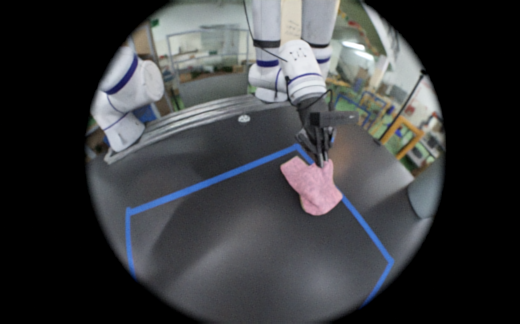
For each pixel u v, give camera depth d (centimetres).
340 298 10.9
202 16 168.9
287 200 28.3
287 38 94.7
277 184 31.3
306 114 24.0
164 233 18.2
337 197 28.0
